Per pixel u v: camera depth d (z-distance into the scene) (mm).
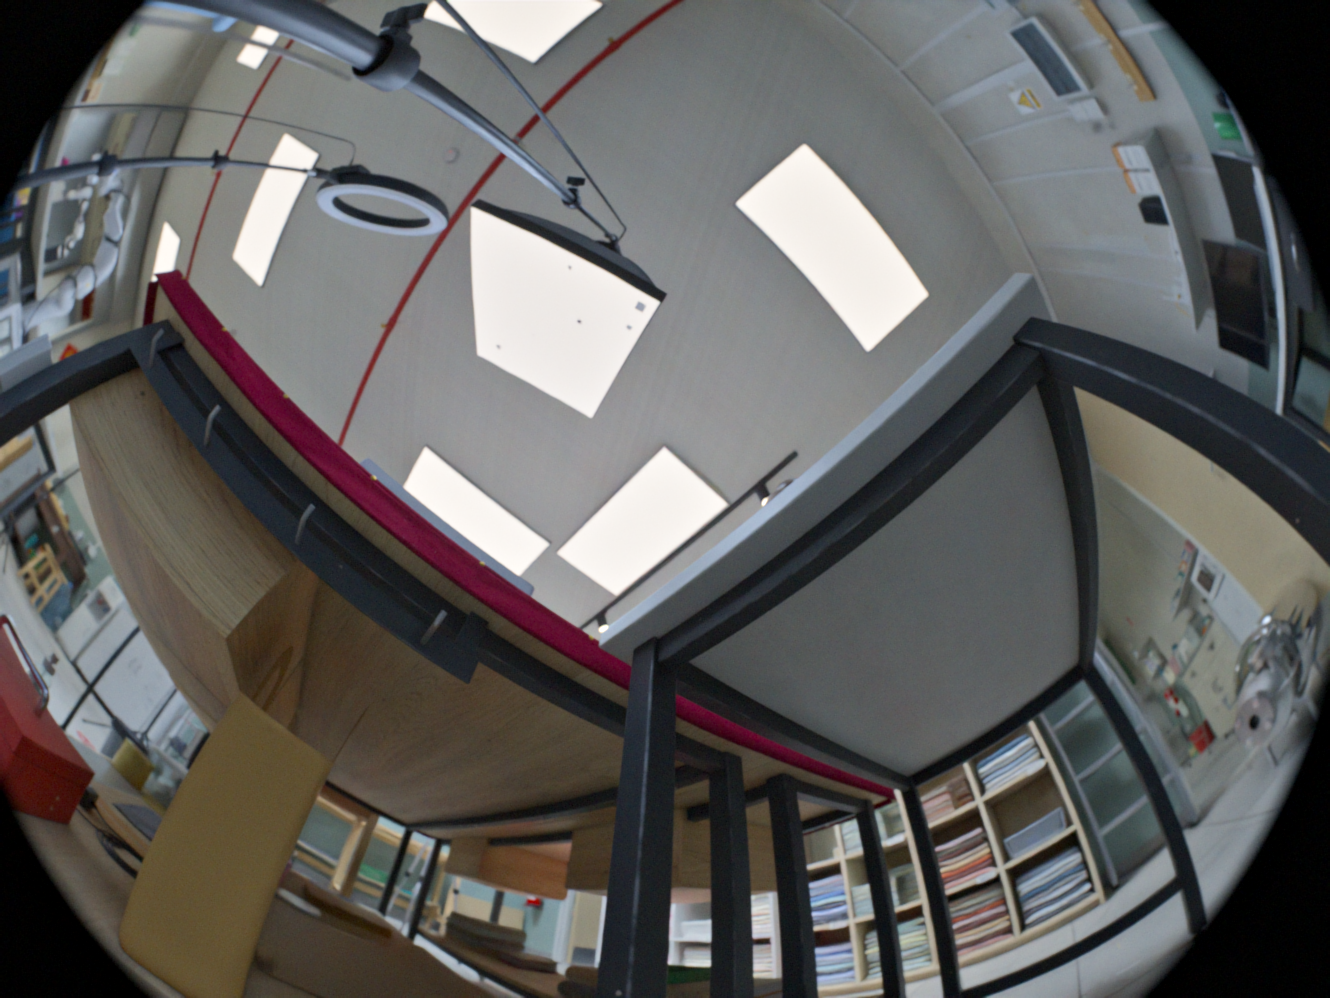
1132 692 732
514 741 560
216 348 255
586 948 2058
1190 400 70
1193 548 873
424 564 376
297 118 1313
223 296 2010
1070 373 178
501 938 840
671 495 2744
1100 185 575
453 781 732
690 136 1647
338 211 801
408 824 1241
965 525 321
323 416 2606
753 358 2289
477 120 234
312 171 514
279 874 121
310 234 1866
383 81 120
